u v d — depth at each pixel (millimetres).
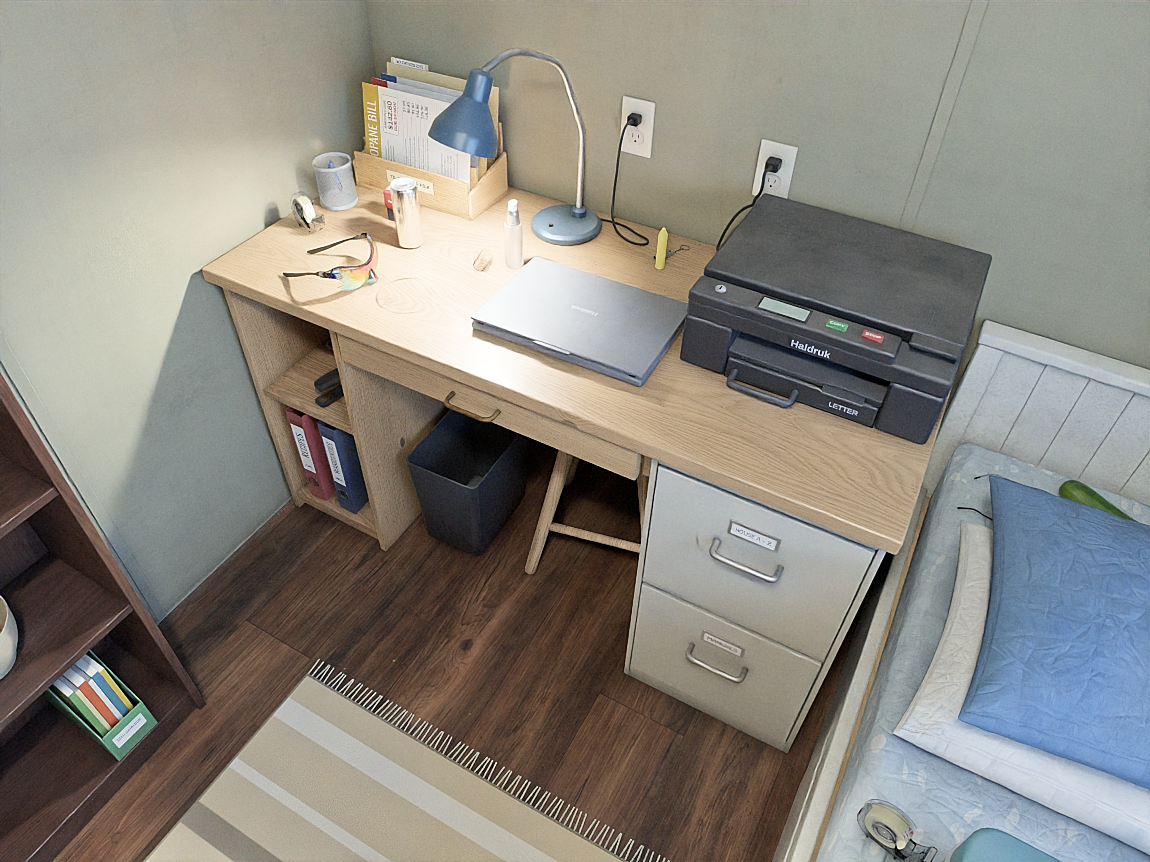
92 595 1416
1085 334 1399
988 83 1237
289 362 1859
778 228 1393
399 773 1592
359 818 1526
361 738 1642
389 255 1606
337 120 1775
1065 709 933
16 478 1195
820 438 1250
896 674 1205
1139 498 1492
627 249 1639
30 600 1404
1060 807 1003
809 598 1303
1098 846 1015
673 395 1316
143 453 1623
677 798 1573
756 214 1427
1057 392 1448
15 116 1173
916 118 1323
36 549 1459
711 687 1620
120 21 1262
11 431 1126
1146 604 988
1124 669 942
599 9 1477
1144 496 1484
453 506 1869
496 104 1660
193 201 1515
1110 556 1050
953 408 1561
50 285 1320
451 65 1714
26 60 1157
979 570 1220
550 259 1606
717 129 1509
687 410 1291
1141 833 957
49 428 1409
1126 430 1425
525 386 1325
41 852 1410
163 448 1666
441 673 1760
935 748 1049
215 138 1508
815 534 1207
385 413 1773
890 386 1200
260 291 1510
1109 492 1473
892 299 1244
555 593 1918
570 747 1645
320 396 1783
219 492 1864
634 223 1715
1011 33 1180
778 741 1629
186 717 1666
